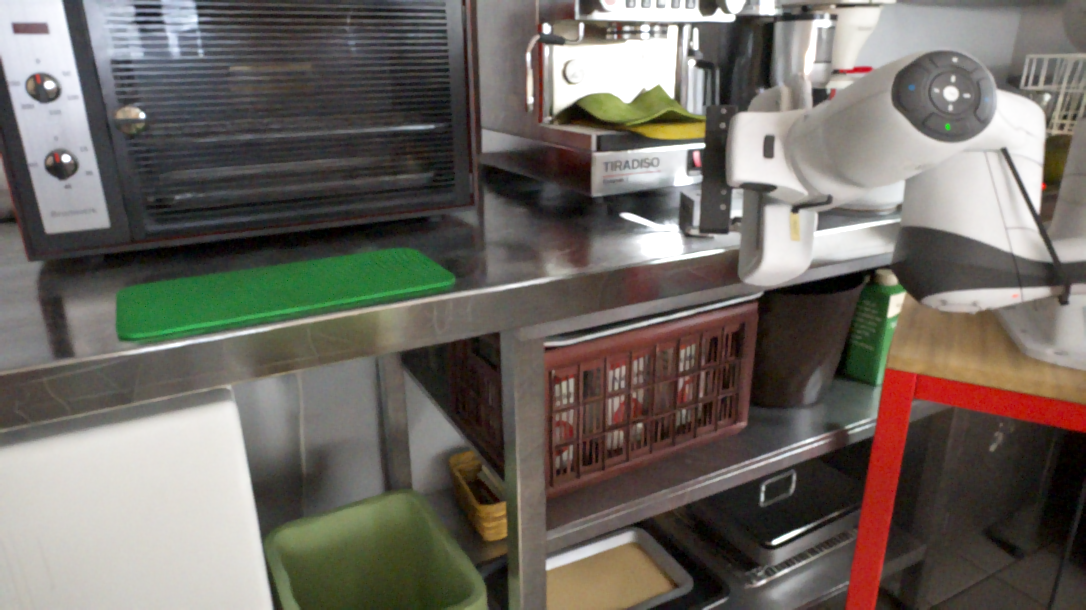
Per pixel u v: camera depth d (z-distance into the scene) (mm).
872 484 786
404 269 791
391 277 763
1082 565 1643
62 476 641
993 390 698
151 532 694
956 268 533
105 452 653
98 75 788
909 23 1905
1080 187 747
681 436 1085
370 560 1219
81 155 796
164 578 714
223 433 699
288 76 868
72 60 767
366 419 1494
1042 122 552
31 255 797
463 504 1518
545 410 927
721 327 1049
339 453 1488
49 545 654
